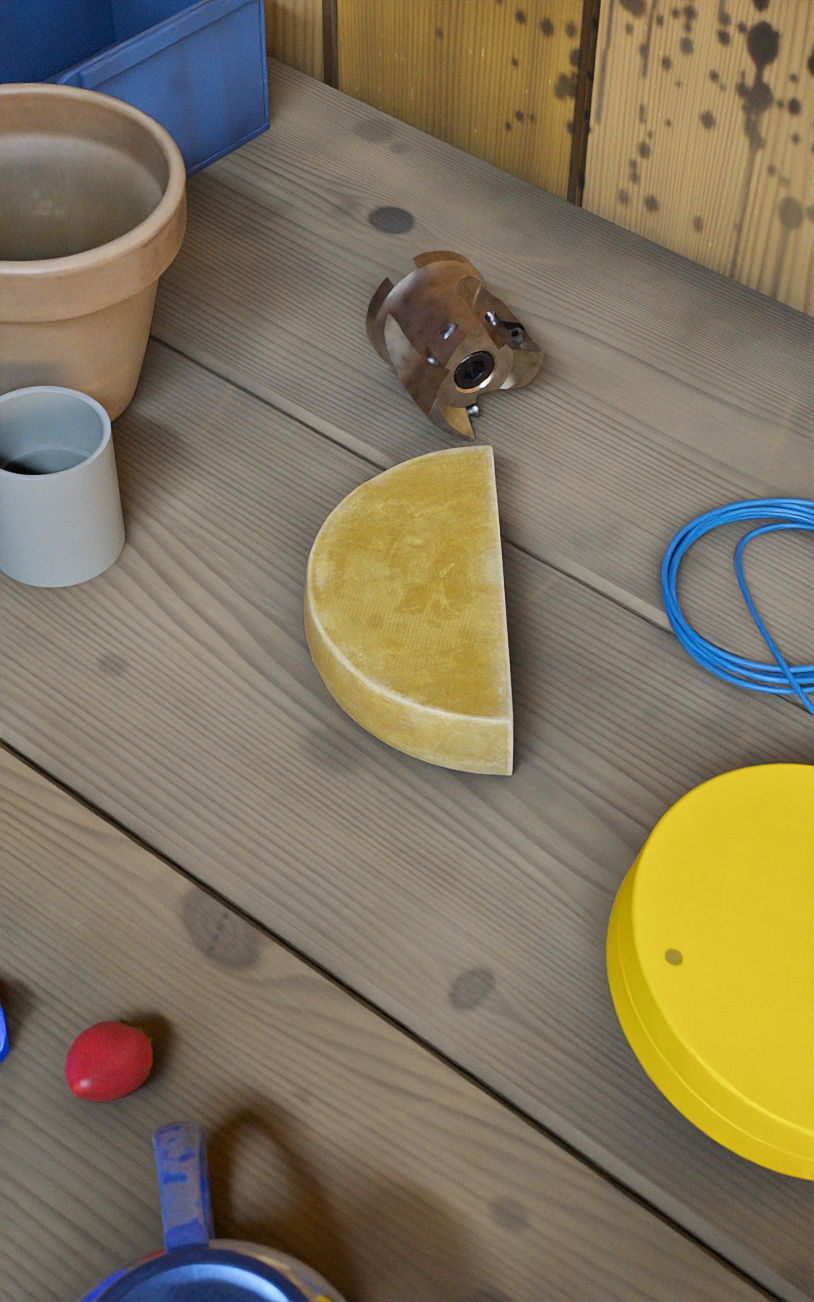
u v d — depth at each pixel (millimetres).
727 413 787
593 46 842
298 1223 553
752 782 596
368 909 624
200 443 768
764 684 696
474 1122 575
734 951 561
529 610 712
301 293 832
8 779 655
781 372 804
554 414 784
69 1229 551
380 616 669
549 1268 546
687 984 551
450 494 711
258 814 648
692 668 695
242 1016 597
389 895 627
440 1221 554
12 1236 549
